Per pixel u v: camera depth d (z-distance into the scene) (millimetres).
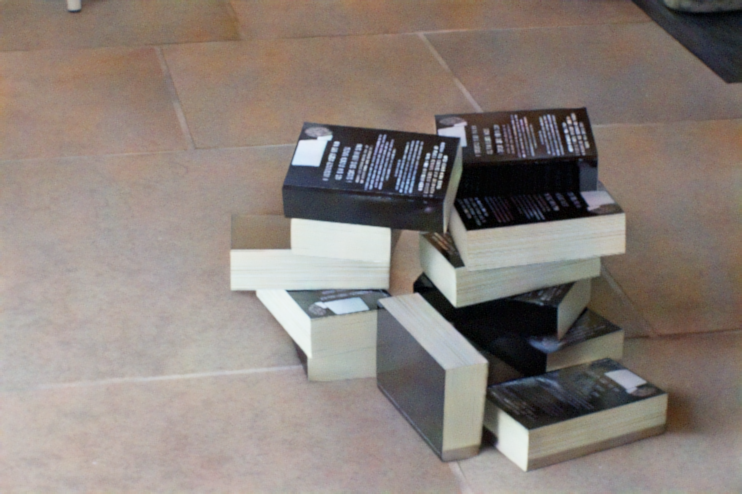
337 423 1985
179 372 2084
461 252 2045
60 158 2664
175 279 2302
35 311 2214
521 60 3102
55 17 3269
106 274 2311
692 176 2645
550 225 2009
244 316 2213
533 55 3128
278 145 2734
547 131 2097
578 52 3147
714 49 3159
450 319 2110
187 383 2059
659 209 2533
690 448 1951
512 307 2069
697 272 2350
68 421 1977
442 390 1887
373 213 1975
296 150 2017
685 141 2771
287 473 1890
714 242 2436
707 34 3234
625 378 1990
